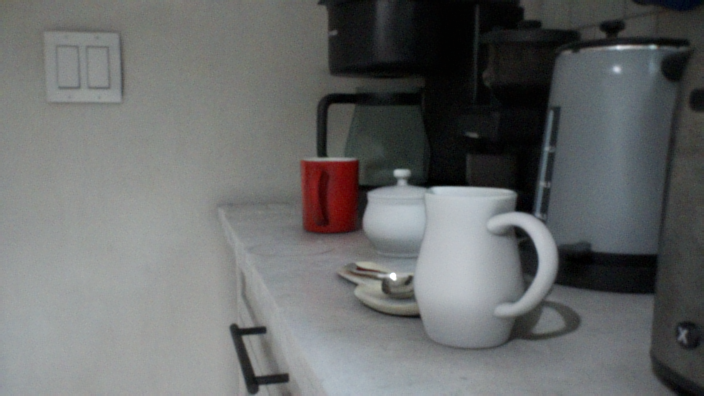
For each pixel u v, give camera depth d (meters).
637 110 0.576
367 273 0.586
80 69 1.092
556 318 0.502
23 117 1.083
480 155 1.017
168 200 1.158
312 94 1.204
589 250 0.566
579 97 0.600
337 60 1.004
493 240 0.424
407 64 0.968
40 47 1.078
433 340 0.450
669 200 0.353
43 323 1.126
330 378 0.387
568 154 0.607
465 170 1.033
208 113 1.159
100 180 1.125
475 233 0.422
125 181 1.136
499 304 0.422
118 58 1.105
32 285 1.115
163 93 1.136
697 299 0.328
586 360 0.415
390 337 0.460
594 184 0.589
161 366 1.186
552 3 1.266
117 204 1.136
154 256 1.162
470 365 0.407
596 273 0.578
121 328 1.161
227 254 1.195
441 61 1.002
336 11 0.998
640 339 0.454
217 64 1.154
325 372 0.397
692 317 0.332
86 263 1.134
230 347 1.216
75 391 1.152
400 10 0.955
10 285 1.106
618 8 1.083
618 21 0.631
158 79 1.131
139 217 1.148
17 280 1.108
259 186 1.197
